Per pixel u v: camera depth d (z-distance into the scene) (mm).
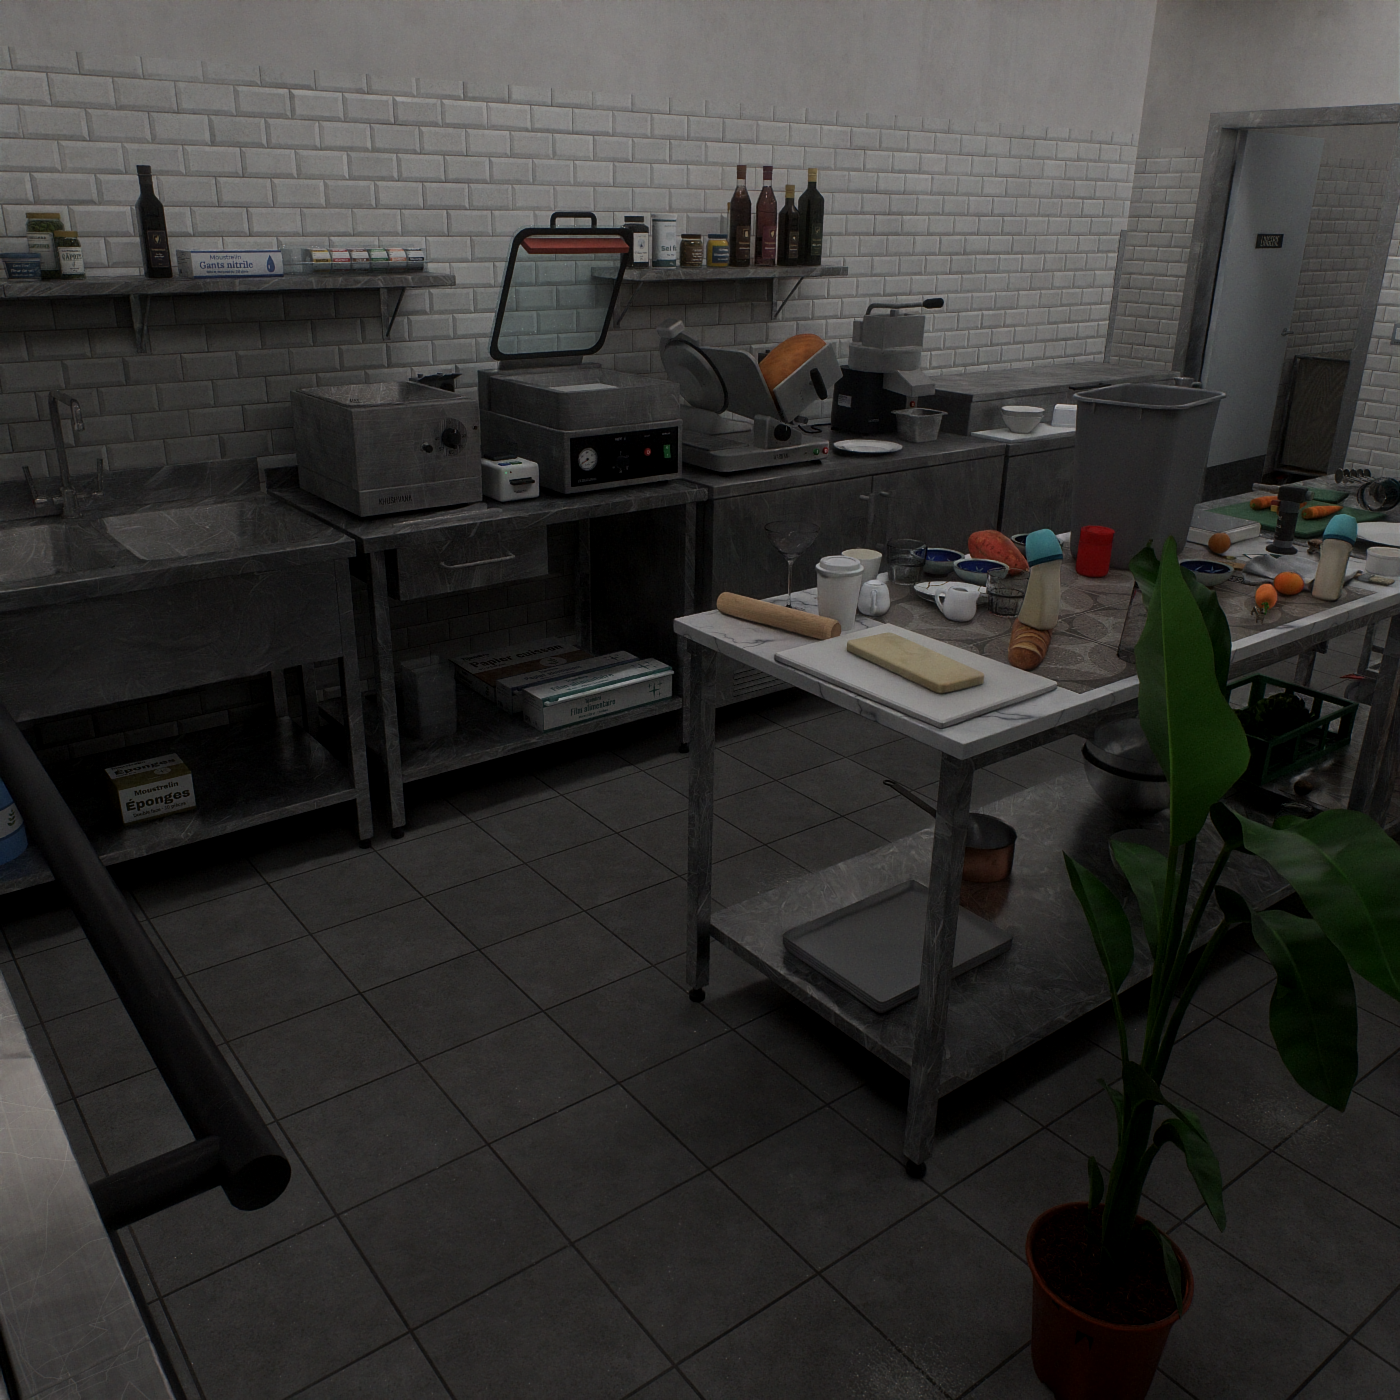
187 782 3173
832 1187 2256
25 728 3107
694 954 2719
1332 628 2610
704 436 4069
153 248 3086
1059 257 5430
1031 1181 2277
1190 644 1481
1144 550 1848
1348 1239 2158
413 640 4066
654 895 3205
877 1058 2602
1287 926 1393
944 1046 2325
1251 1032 2702
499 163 3752
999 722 1987
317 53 3348
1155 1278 1808
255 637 3039
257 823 3192
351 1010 2730
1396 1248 2141
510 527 3348
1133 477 2749
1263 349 7206
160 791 3138
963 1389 1873
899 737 4189
